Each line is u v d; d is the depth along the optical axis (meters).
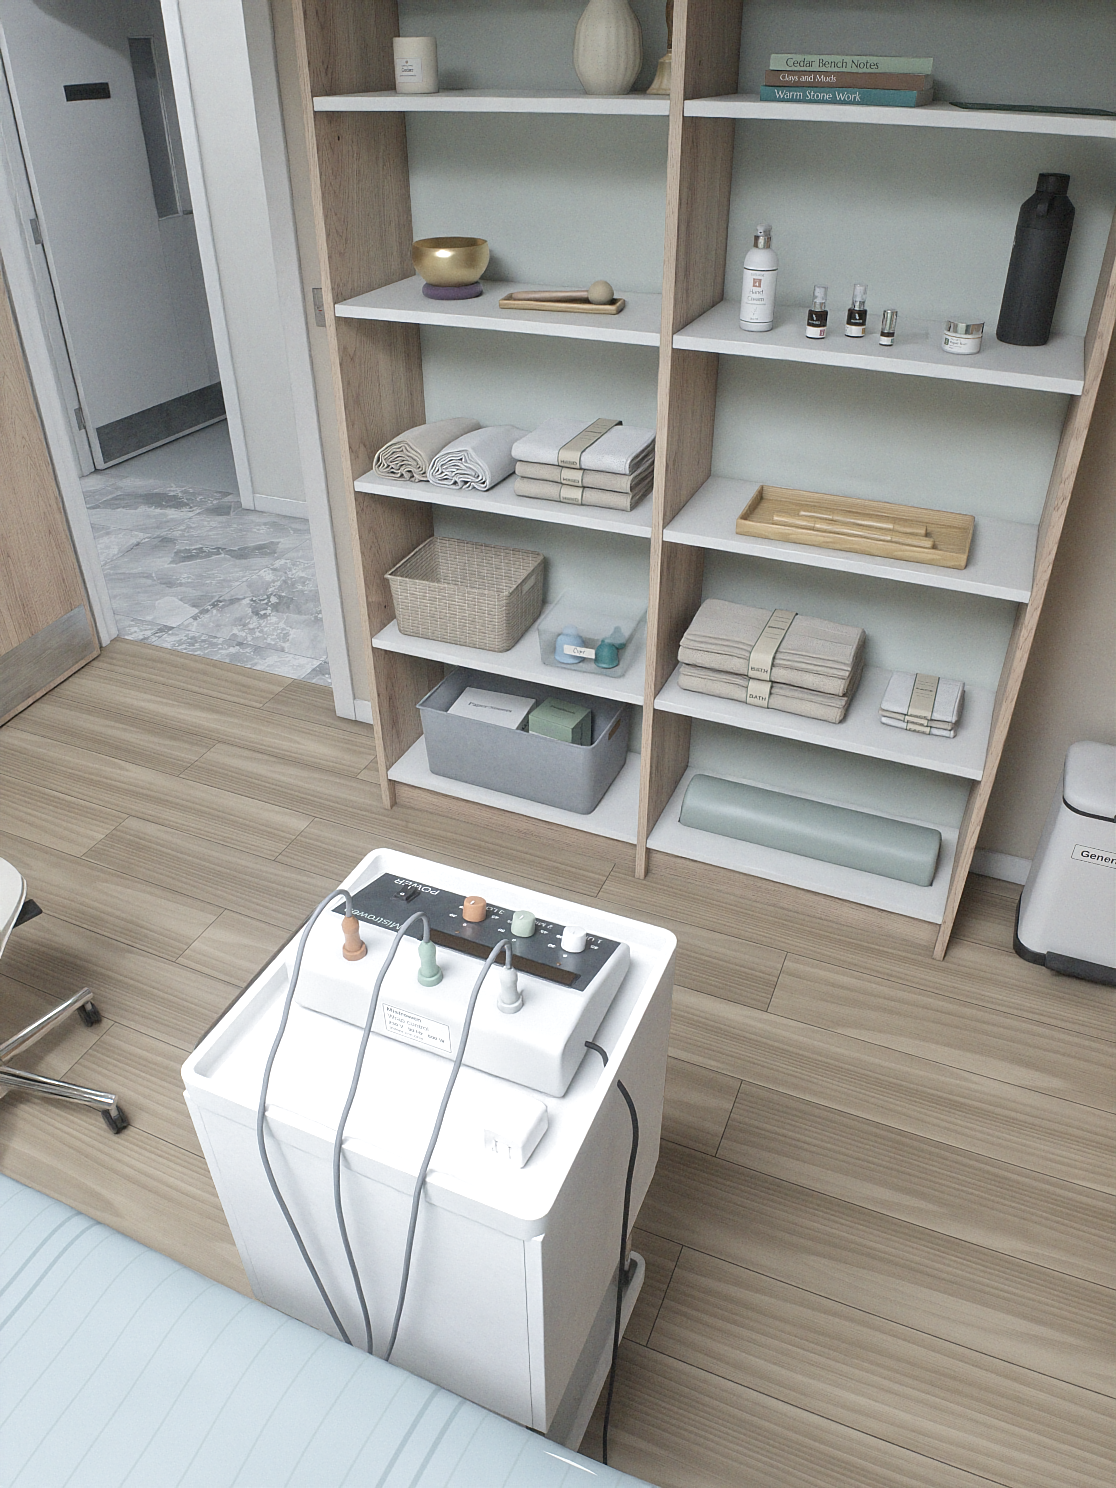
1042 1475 1.436
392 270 2.184
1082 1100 1.970
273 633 3.518
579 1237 1.075
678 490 2.045
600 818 2.503
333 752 2.943
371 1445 0.897
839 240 1.904
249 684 3.247
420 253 1.993
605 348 2.191
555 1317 1.057
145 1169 1.861
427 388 2.406
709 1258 1.725
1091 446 1.931
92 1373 0.944
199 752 2.945
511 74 1.972
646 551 2.405
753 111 1.569
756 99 1.645
